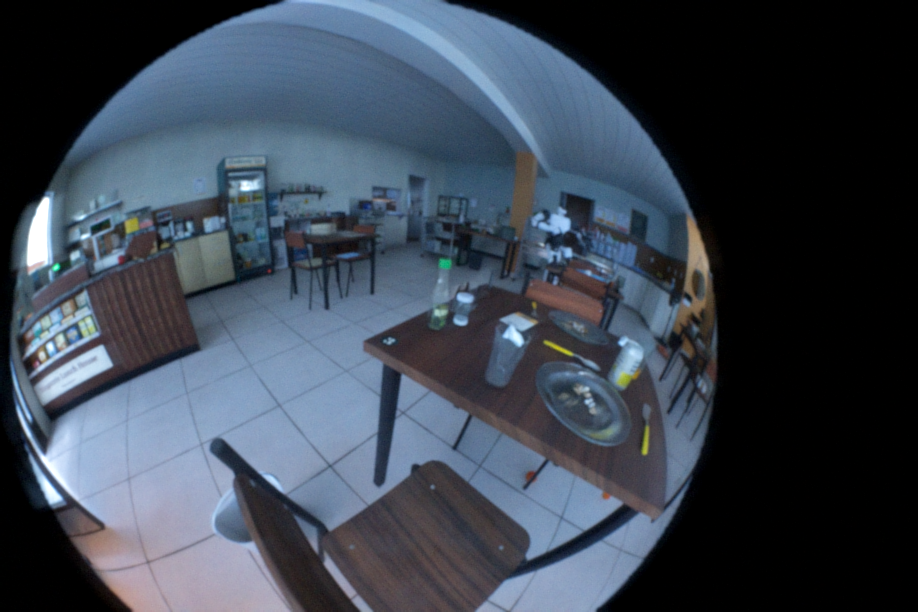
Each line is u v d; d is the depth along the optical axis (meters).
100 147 1.060
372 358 1.802
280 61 1.193
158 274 1.357
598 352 0.538
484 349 0.549
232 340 2.000
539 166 3.471
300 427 1.239
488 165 5.257
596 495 0.723
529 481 0.852
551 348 0.555
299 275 3.733
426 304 2.728
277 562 0.141
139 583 0.322
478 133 3.219
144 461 0.896
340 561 0.382
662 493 0.127
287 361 1.752
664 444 0.214
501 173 5.109
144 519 0.628
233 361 1.732
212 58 0.737
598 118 0.937
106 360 1.221
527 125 2.206
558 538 0.616
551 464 0.959
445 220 4.334
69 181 0.899
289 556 0.172
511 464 1.004
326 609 0.129
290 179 3.713
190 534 0.655
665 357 1.710
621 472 0.220
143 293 1.314
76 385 1.023
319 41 0.933
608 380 0.417
